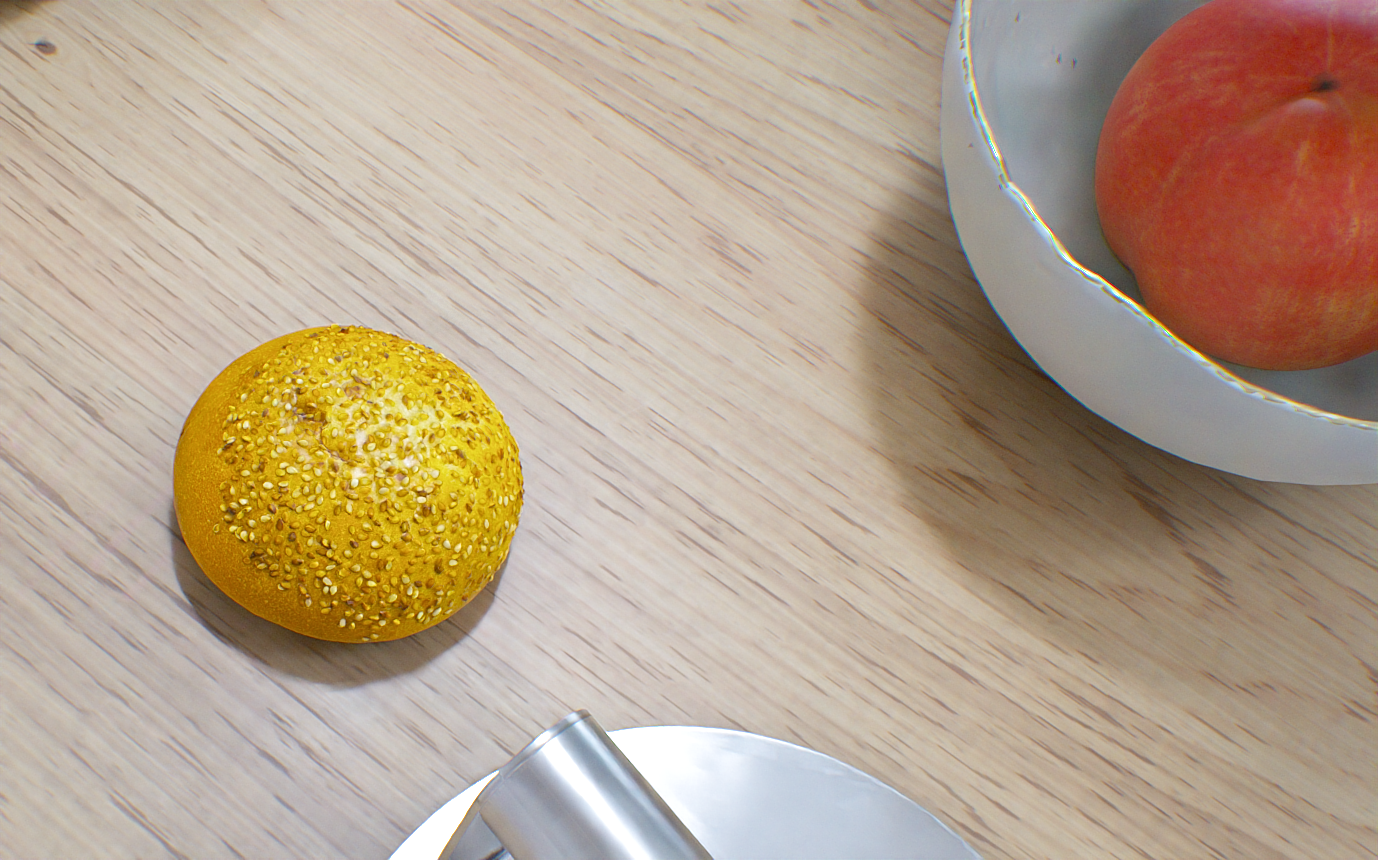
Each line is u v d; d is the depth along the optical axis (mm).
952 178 357
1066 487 388
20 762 344
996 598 374
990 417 395
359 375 348
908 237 417
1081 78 412
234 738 349
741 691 361
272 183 412
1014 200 330
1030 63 403
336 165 415
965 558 378
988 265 351
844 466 387
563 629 364
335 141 419
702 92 433
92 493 372
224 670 355
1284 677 370
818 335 402
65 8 432
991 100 394
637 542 375
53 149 412
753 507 381
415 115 424
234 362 364
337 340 355
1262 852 352
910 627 370
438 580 342
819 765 349
